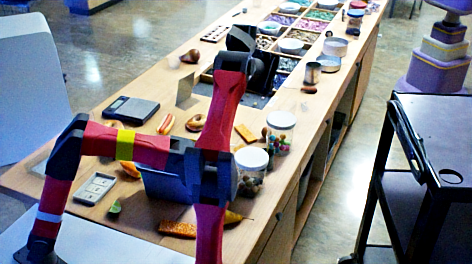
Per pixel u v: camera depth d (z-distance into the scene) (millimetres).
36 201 1430
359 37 2548
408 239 1594
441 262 1511
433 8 5687
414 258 1403
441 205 1271
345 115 3080
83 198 1398
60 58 4363
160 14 5415
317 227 2542
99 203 1406
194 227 1305
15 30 2648
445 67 3288
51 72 2788
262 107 1972
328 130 2484
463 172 1308
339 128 3158
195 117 1770
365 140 3258
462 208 1729
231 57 910
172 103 1919
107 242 1226
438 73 3329
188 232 1289
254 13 2863
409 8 5679
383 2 3068
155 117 1825
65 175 937
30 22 2758
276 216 1555
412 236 1410
